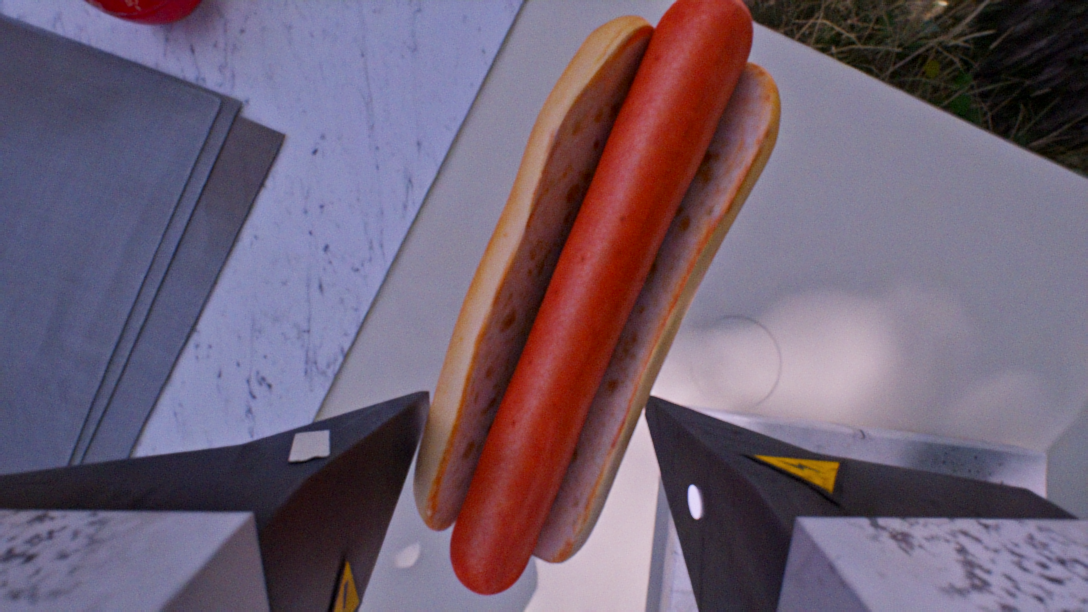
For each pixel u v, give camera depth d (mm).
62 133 222
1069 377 239
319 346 223
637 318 90
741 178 76
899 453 215
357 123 232
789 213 240
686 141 71
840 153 243
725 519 58
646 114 71
